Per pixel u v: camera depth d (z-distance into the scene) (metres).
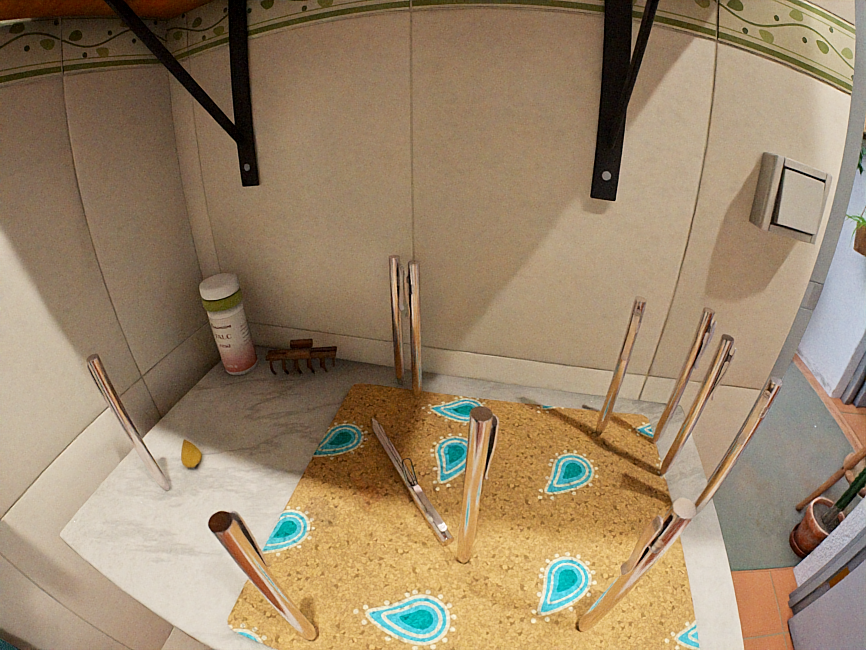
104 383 0.210
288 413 0.371
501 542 0.253
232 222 0.393
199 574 0.218
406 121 0.302
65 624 0.219
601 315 0.353
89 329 0.288
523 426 0.354
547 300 0.359
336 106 0.305
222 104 0.321
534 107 0.273
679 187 0.274
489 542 0.253
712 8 0.185
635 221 0.300
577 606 0.207
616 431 0.343
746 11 0.175
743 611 0.775
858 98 0.186
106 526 0.234
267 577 0.136
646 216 0.295
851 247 1.418
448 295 0.381
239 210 0.383
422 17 0.250
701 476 0.292
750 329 0.315
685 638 0.173
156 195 0.345
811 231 0.225
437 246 0.357
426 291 0.384
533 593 0.218
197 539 0.243
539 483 0.297
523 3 0.227
